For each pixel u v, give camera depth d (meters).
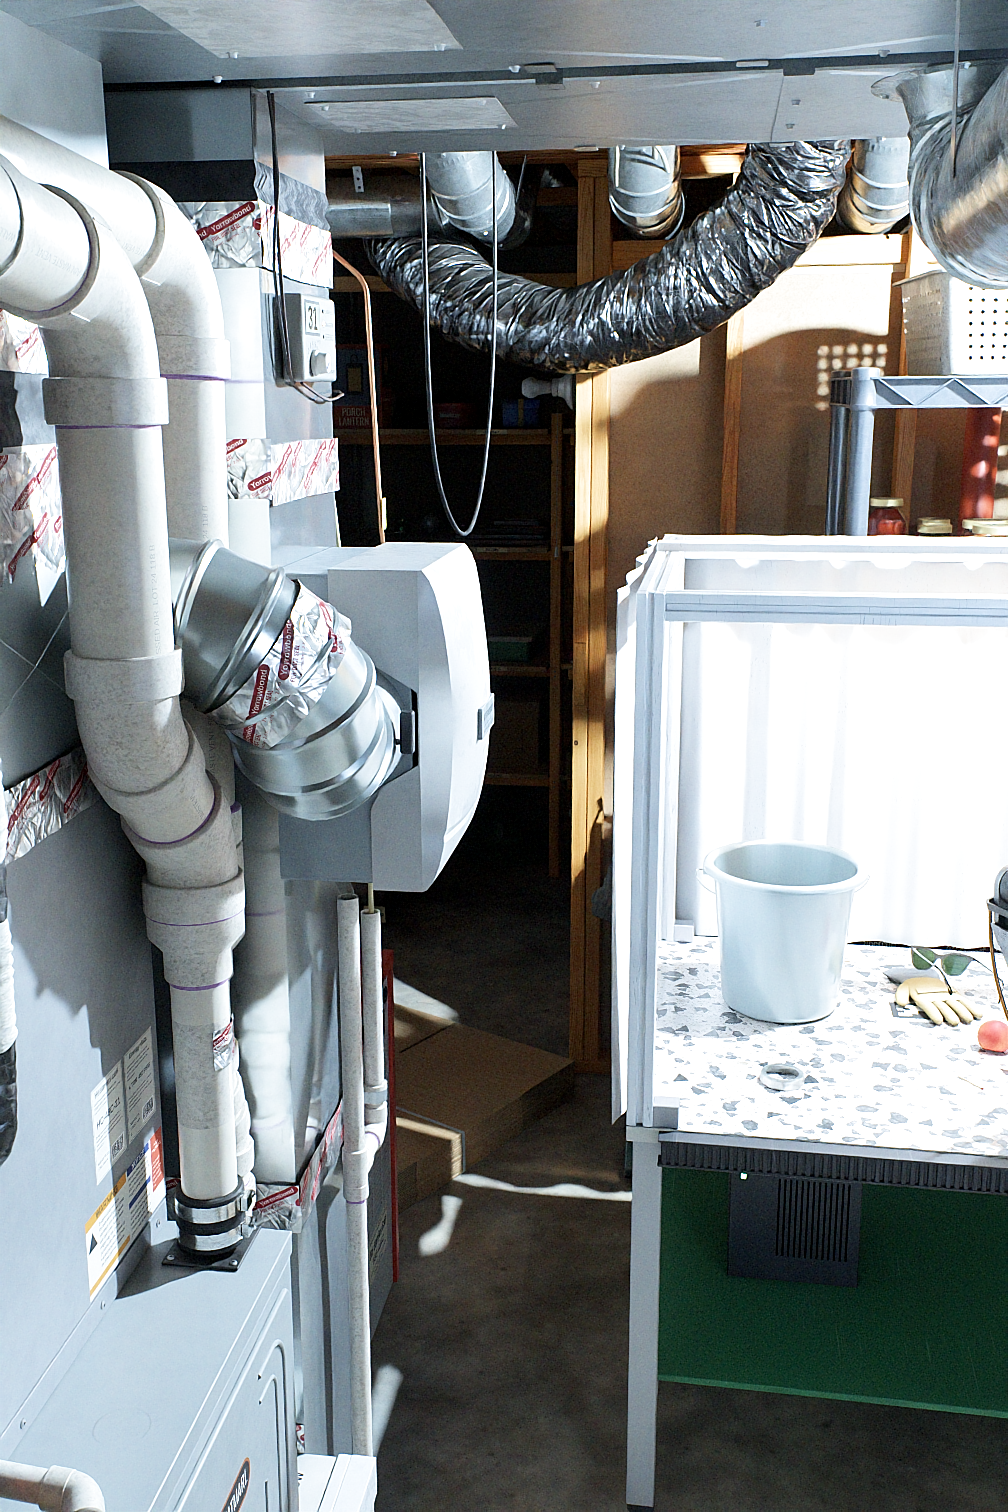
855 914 2.989
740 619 2.046
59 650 1.351
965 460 3.391
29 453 1.288
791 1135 2.229
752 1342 2.495
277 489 1.638
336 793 1.499
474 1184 3.433
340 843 1.691
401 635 1.614
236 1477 1.459
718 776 2.958
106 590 1.264
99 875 1.446
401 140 1.858
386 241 3.684
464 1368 2.795
